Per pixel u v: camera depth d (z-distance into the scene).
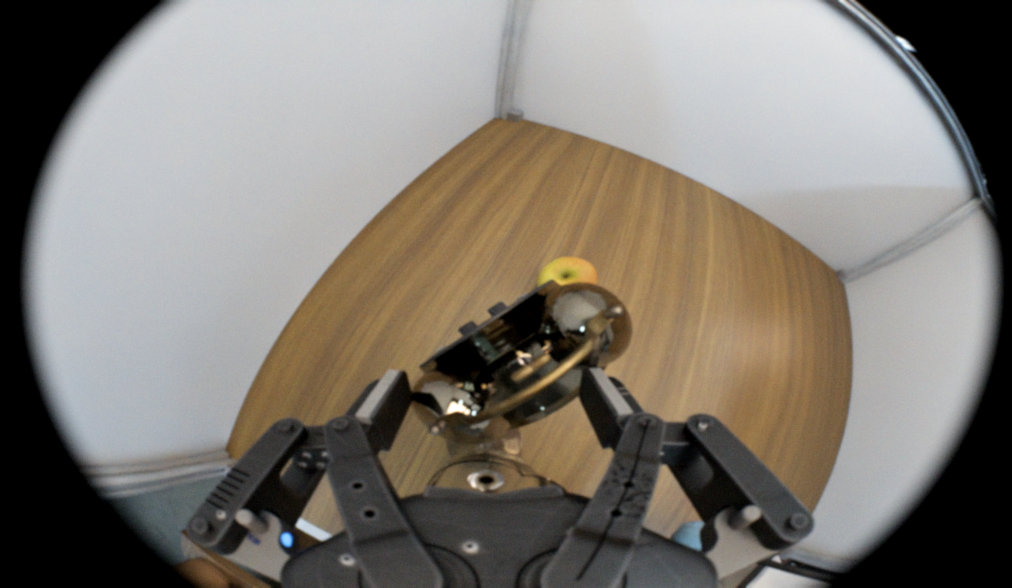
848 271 0.438
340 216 0.306
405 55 0.209
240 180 0.149
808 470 0.219
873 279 0.347
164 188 0.083
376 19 0.133
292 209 0.226
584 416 0.280
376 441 0.070
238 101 0.099
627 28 0.252
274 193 0.193
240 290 0.199
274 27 0.067
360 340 0.294
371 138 0.272
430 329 0.311
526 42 0.342
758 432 0.270
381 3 0.116
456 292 0.336
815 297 0.412
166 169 0.077
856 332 0.367
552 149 0.494
